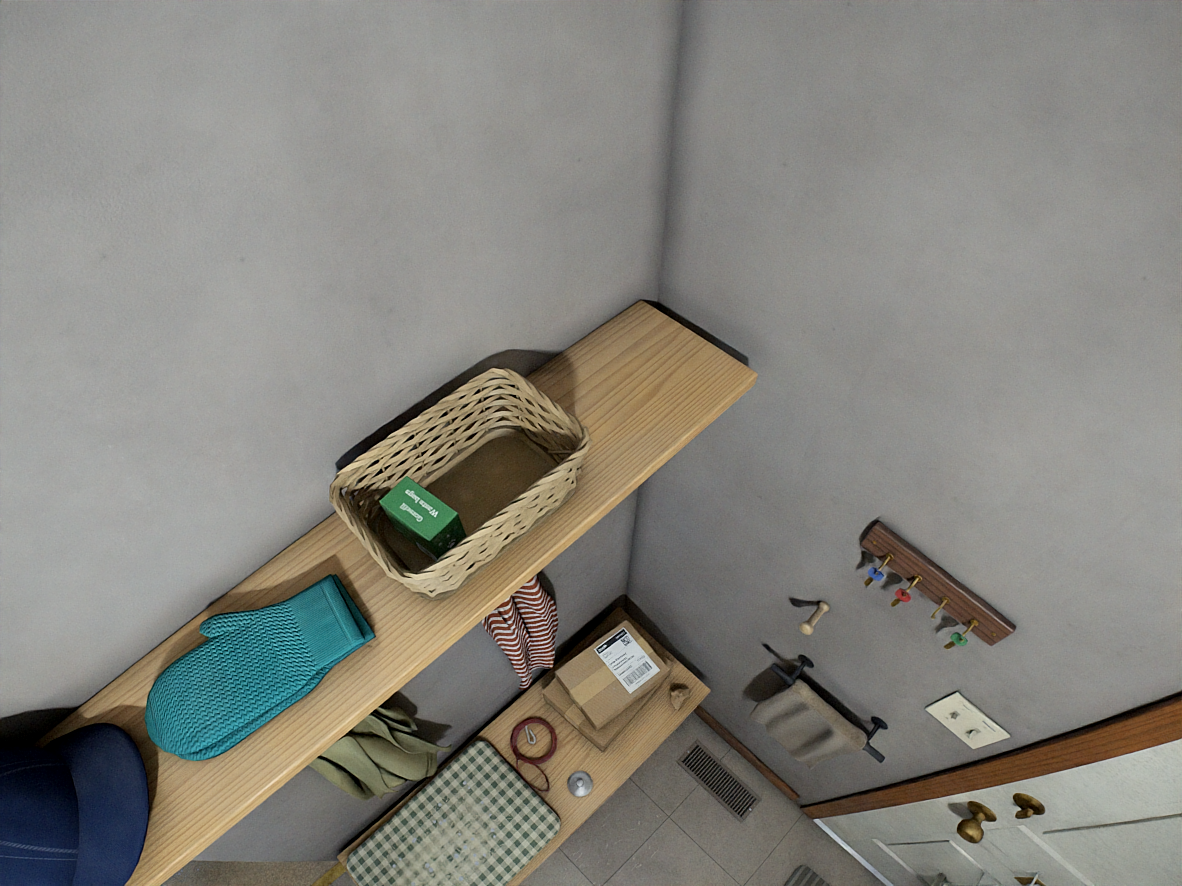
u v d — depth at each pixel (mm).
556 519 640
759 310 740
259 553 602
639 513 1391
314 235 437
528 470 671
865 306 616
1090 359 455
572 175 596
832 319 661
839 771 1423
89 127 279
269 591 596
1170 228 348
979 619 731
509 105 486
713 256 741
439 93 433
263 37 318
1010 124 396
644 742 1547
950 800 1085
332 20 340
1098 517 529
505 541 597
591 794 1473
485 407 673
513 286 641
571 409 726
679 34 563
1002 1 343
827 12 445
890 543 788
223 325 426
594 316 789
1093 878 862
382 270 506
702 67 573
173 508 487
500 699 1570
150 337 386
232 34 304
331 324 502
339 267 472
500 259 601
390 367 585
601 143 594
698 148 649
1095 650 615
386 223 478
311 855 1294
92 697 526
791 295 686
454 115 456
